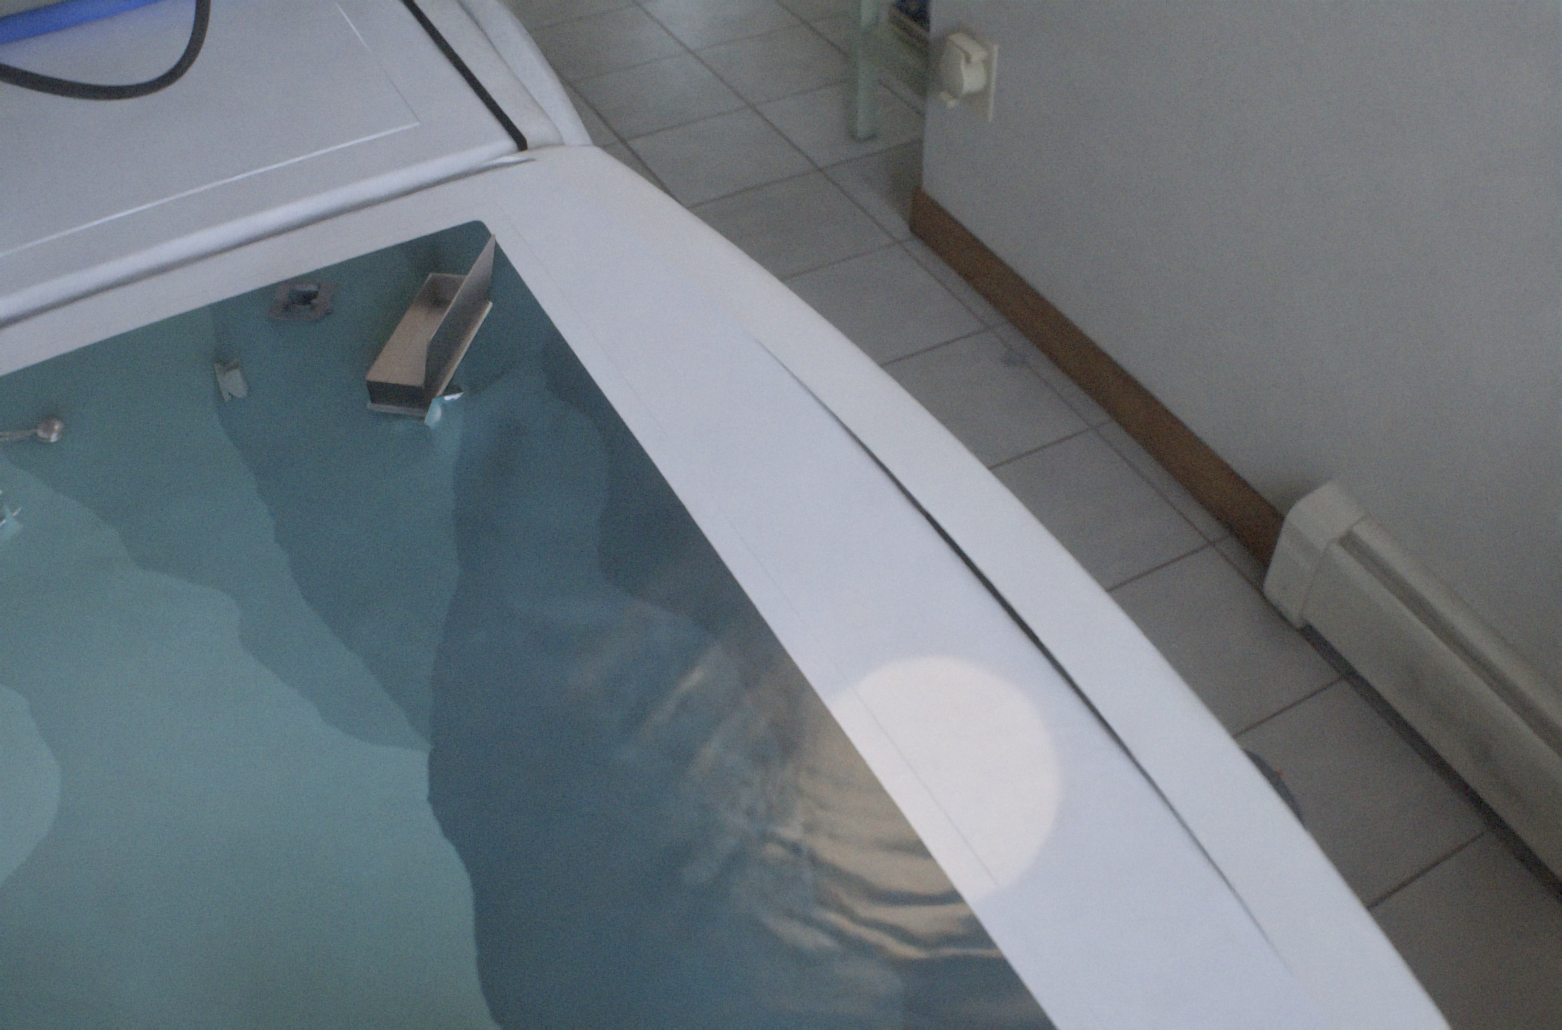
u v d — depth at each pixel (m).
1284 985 0.388
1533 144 1.235
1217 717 1.651
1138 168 1.783
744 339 0.594
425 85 0.766
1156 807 0.433
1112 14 1.714
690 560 0.504
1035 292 2.087
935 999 0.387
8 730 0.452
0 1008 0.381
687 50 2.810
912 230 2.341
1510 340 1.344
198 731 0.453
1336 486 1.648
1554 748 1.404
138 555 0.509
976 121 2.076
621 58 2.789
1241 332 1.719
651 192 0.675
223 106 0.757
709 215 2.387
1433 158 1.351
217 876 0.415
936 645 0.479
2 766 0.441
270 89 0.769
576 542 0.511
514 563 0.504
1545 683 1.438
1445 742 1.527
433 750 0.448
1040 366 2.103
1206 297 1.755
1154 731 0.452
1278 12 1.466
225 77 0.782
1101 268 1.933
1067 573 0.501
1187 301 1.792
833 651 0.478
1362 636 1.601
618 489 0.530
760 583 0.498
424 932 0.403
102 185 0.704
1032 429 2.006
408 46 0.801
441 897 0.411
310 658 0.474
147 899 0.408
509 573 0.501
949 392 2.063
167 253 0.665
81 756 0.445
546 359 0.583
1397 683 1.571
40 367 0.588
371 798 0.435
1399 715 1.645
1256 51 1.519
